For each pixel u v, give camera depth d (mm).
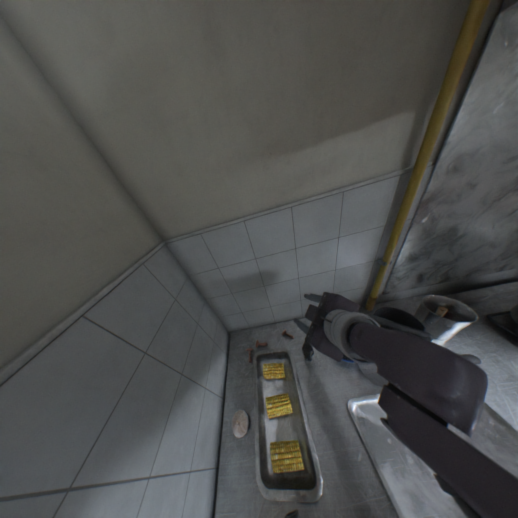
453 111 292
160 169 330
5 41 210
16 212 180
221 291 569
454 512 276
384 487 314
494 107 284
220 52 239
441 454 92
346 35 234
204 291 566
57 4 209
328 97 274
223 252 463
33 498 142
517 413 342
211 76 253
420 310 499
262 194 371
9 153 187
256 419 430
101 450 196
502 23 227
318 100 276
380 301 649
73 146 263
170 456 286
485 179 361
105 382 218
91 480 181
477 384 100
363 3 218
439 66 257
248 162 329
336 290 593
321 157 329
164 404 302
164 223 405
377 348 150
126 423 231
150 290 340
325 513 309
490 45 239
